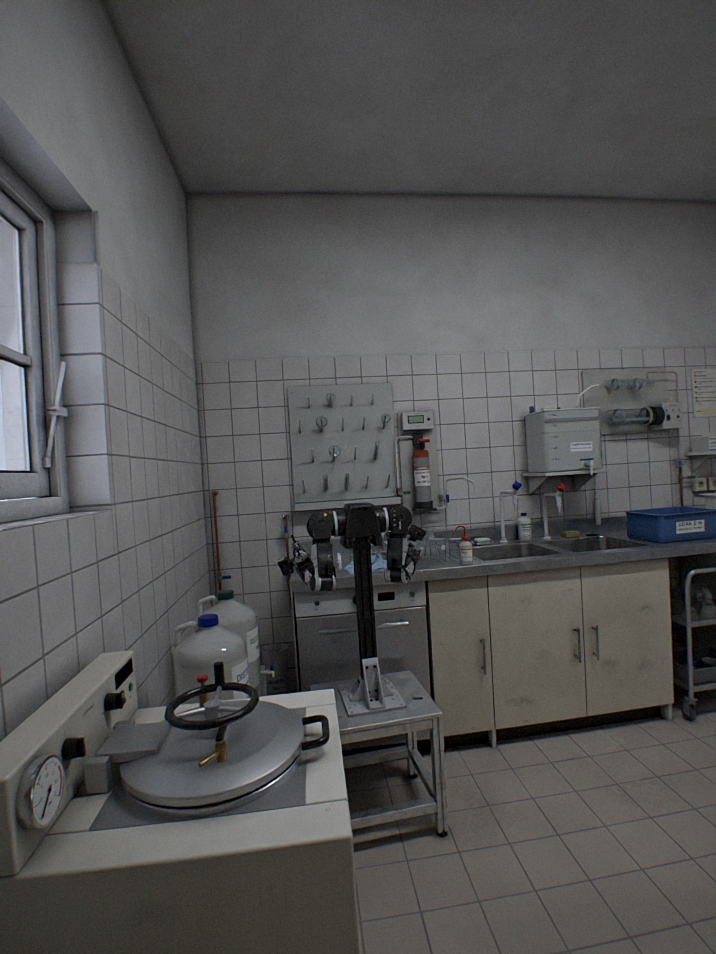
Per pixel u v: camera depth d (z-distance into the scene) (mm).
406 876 1594
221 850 729
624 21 1750
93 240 1424
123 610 1470
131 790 841
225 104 2067
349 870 747
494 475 2926
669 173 2769
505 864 1615
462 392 2902
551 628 2318
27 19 1082
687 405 3083
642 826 1734
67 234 1421
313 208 2799
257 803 837
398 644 2225
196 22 1665
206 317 2729
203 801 808
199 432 2710
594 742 2293
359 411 2813
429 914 1445
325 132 2290
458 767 2178
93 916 701
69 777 861
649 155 2591
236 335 2750
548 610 2316
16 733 818
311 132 2283
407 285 2867
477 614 2274
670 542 2484
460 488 2901
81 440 1422
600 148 2516
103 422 1429
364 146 2410
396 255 2859
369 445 2821
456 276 2903
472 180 2761
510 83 2042
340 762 945
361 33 1759
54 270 1403
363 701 1862
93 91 1461
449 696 2259
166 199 2292
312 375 2794
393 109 2164
